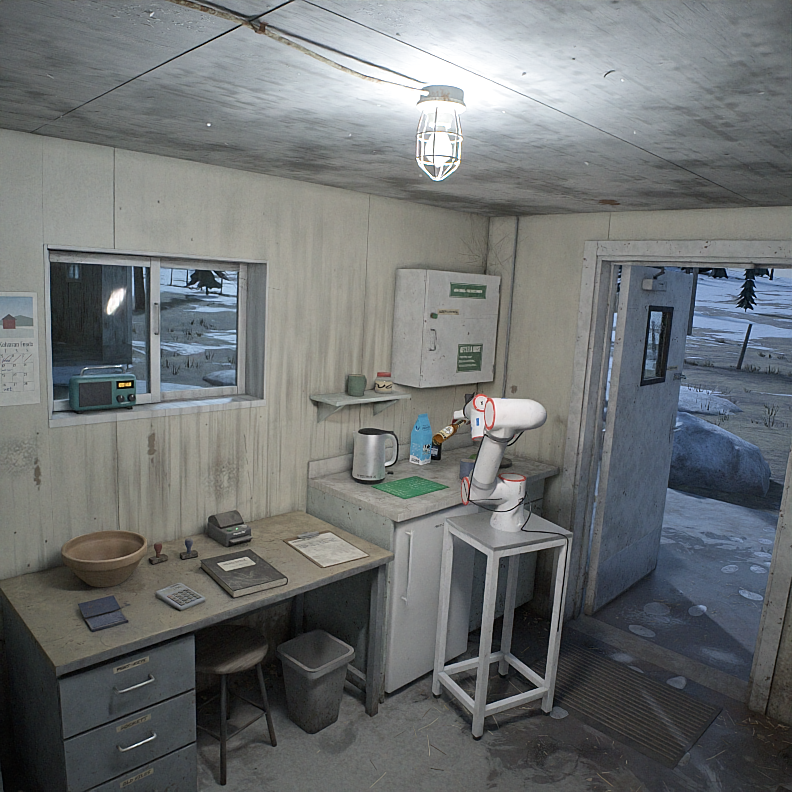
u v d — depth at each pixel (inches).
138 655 74.80
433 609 116.18
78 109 67.47
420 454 133.82
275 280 109.28
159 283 99.89
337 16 41.43
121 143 84.44
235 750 97.18
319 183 111.36
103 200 87.53
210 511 107.31
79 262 91.01
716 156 73.33
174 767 80.58
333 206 115.34
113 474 94.65
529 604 147.07
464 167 90.18
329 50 47.70
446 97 54.27
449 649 121.73
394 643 109.95
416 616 113.03
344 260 119.06
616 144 71.33
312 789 90.28
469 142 74.98
